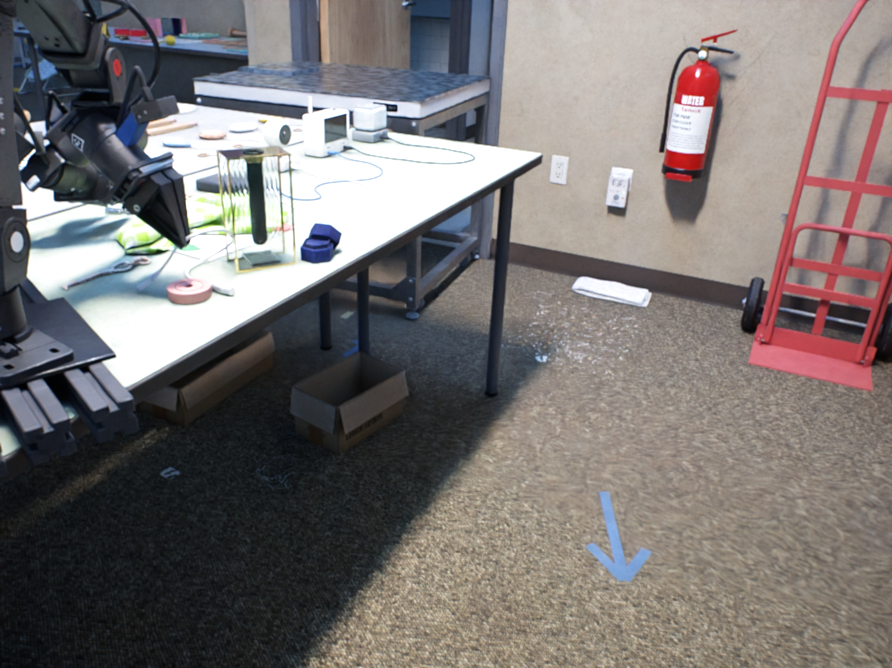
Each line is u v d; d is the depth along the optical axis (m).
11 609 1.465
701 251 2.919
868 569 1.655
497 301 2.123
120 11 0.853
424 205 1.507
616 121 2.873
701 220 2.874
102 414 0.717
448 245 3.501
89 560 1.591
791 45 2.519
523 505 1.810
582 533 1.727
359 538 1.684
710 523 1.776
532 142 3.054
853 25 2.421
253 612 1.481
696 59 2.665
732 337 2.710
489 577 1.590
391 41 4.025
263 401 2.195
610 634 1.464
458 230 3.709
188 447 1.974
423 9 6.256
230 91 2.617
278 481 1.858
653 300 2.995
